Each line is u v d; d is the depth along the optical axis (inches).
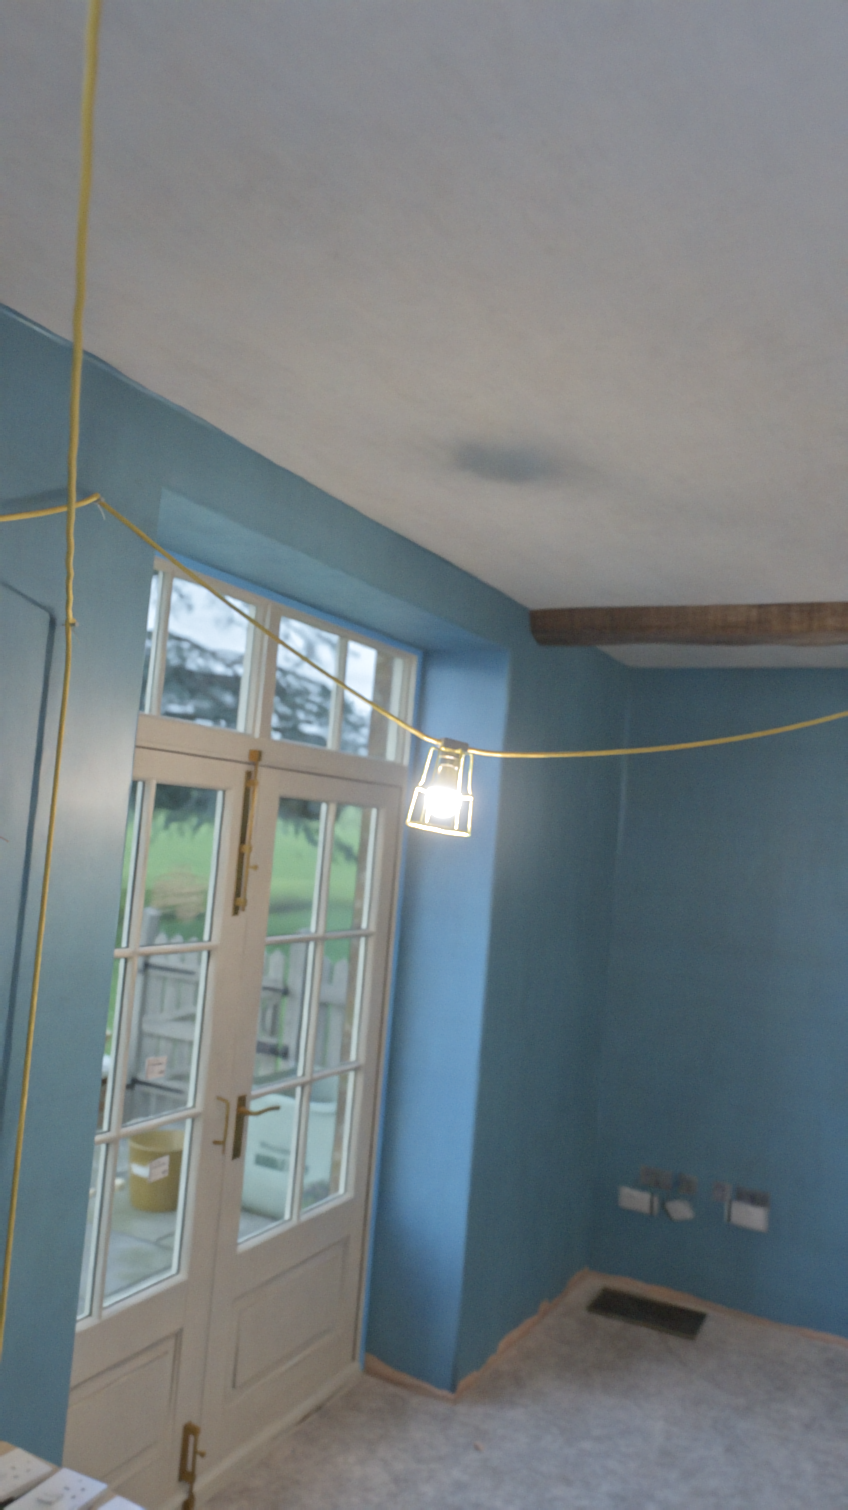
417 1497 122.82
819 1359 165.32
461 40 44.98
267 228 60.53
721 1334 171.15
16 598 75.07
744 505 101.29
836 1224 171.94
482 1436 136.41
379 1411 140.26
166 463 87.77
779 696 184.25
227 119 51.34
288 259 63.69
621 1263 186.65
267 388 83.04
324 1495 121.78
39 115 52.21
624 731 195.52
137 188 57.68
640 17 42.94
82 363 79.52
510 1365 155.40
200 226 60.90
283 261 63.97
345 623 138.01
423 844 153.45
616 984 192.00
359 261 63.26
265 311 70.46
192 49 46.83
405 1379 146.38
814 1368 162.23
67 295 70.52
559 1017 172.13
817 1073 175.48
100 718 82.47
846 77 45.28
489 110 49.17
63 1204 81.07
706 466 91.94
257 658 123.98
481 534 118.31
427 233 59.70
